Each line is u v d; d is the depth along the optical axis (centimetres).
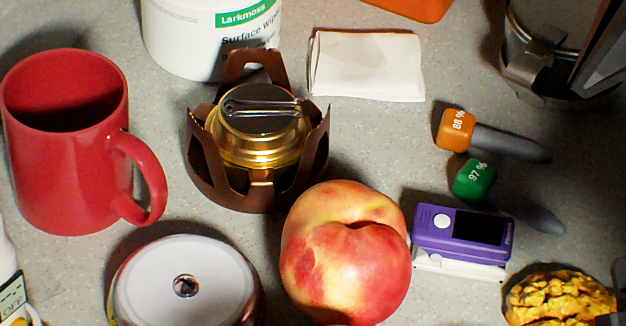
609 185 104.4
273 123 99.2
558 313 93.9
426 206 97.7
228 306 91.6
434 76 111.4
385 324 95.1
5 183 102.2
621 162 106.0
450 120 104.7
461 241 95.8
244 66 103.7
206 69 108.6
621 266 73.0
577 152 106.5
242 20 106.0
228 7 104.7
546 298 95.1
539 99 108.5
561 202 103.1
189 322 90.7
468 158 105.6
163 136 105.9
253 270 93.7
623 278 73.0
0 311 83.4
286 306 95.8
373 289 89.5
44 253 98.0
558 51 105.3
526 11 108.0
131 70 110.5
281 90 101.5
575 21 107.5
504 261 96.0
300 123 101.0
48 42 107.9
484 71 112.0
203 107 103.1
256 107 100.3
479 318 95.8
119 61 111.1
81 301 95.4
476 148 106.3
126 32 113.4
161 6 105.8
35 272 96.9
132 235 99.4
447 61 112.6
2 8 101.0
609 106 109.9
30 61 96.7
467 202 102.2
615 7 77.1
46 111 100.6
